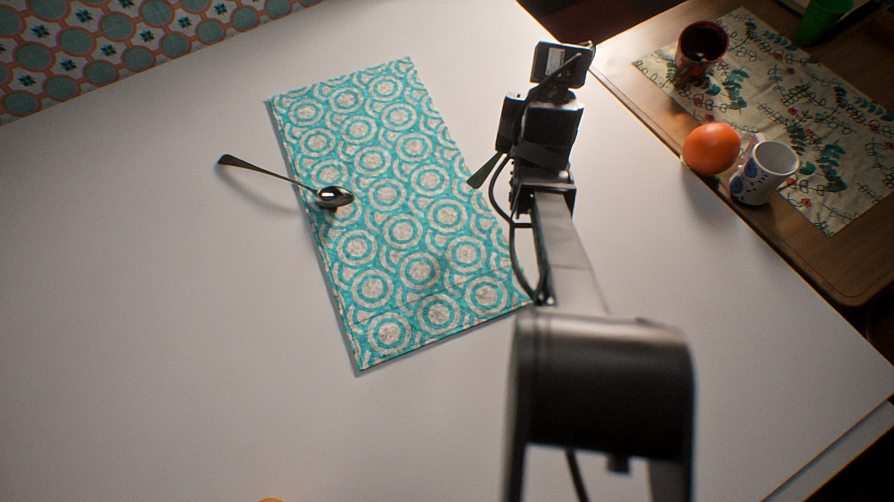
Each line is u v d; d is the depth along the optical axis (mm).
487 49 1149
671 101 1133
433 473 744
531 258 904
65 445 766
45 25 965
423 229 929
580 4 1723
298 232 933
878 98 1132
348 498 729
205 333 845
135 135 1042
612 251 910
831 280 929
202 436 770
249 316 858
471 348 830
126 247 922
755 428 769
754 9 1272
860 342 829
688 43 1157
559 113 618
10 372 818
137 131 1047
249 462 753
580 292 343
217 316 859
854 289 921
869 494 1445
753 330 840
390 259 901
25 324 855
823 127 1093
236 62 1137
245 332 845
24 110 1059
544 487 734
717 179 1035
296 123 1048
